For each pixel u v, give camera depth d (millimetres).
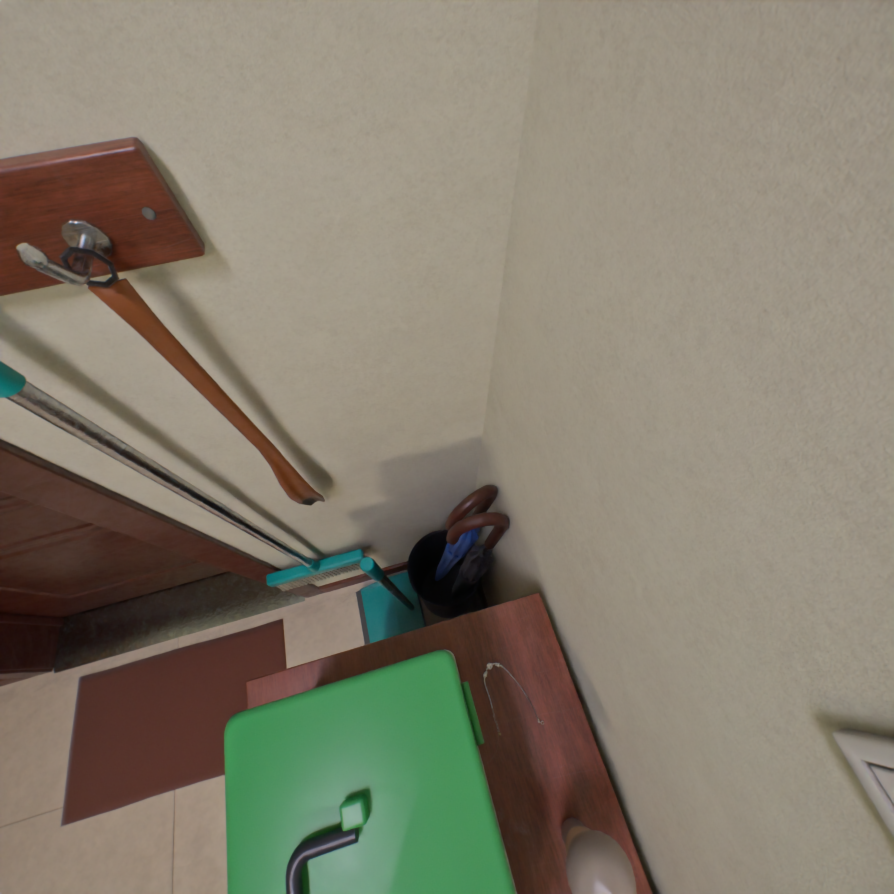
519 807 412
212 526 714
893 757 135
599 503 319
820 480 142
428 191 304
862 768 147
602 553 337
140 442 465
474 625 492
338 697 296
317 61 225
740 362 161
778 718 191
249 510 698
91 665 1326
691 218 166
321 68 228
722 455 183
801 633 167
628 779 420
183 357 334
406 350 452
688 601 237
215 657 1323
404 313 403
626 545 293
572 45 210
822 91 113
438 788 270
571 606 456
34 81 203
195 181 258
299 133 251
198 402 434
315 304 365
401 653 481
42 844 1123
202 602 1402
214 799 1157
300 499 625
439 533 1060
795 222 129
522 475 513
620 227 210
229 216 282
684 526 223
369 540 1045
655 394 218
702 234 163
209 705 1261
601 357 261
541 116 256
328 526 873
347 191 289
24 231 245
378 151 272
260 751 282
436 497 899
